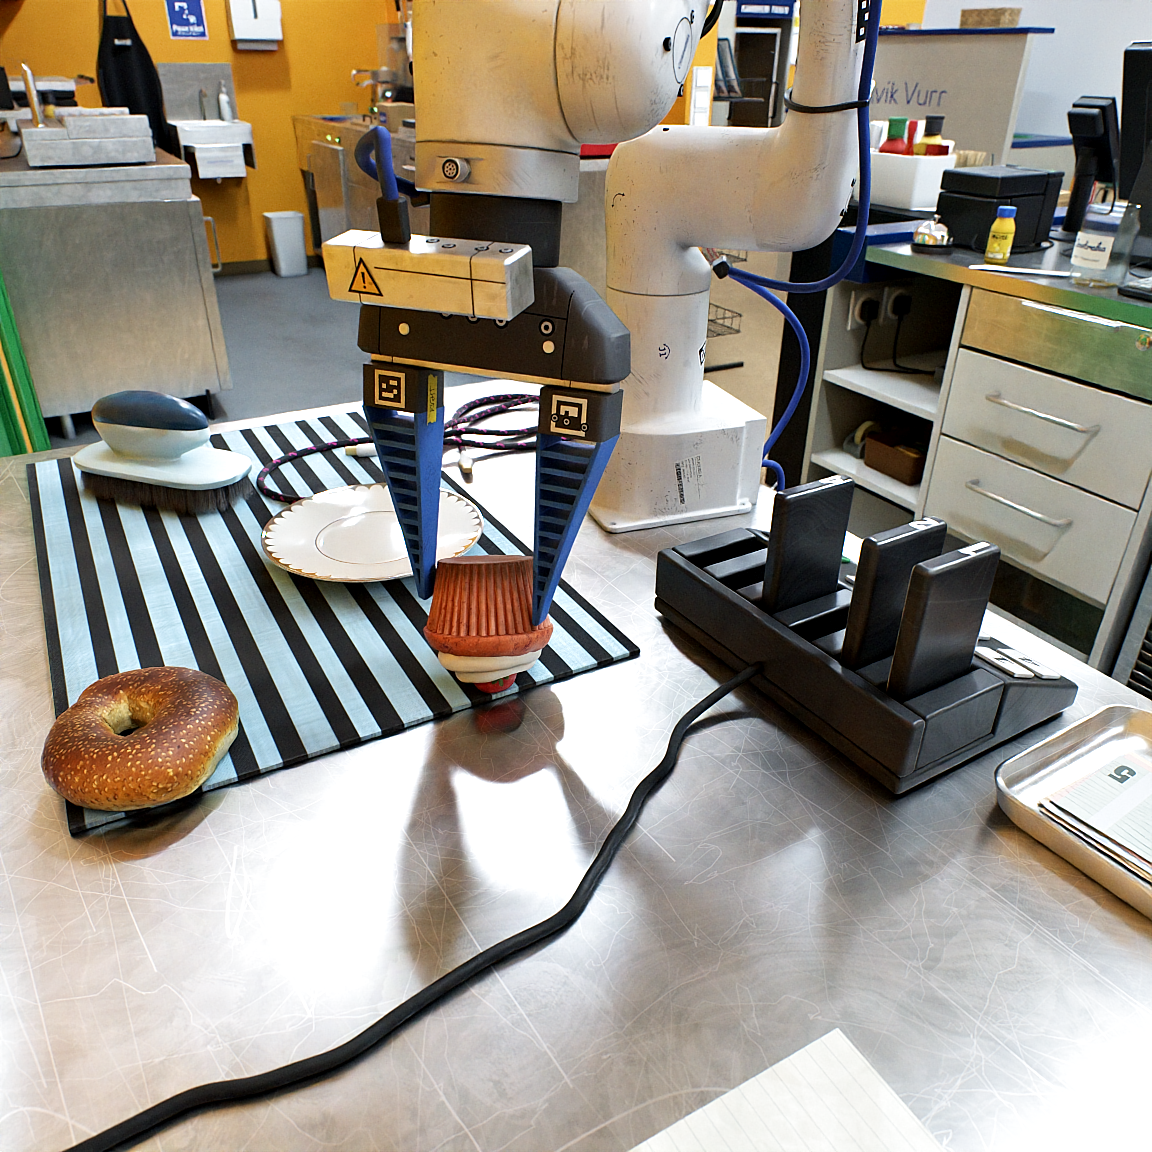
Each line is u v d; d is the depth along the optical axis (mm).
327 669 555
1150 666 1694
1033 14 4781
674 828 448
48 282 3113
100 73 5069
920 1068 343
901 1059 346
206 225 5687
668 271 668
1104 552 1602
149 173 3111
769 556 524
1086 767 485
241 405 3714
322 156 5248
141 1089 333
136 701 492
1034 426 1664
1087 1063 345
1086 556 1634
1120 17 4422
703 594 564
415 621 603
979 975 378
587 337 431
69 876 419
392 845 437
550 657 568
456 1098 332
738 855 434
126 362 3335
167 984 371
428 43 398
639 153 643
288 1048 348
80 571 657
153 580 646
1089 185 1935
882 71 4852
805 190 601
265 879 419
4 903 405
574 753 496
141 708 492
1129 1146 319
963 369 1767
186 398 3783
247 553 682
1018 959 385
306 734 502
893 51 4766
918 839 444
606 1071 341
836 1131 322
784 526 509
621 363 444
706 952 387
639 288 675
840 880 421
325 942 389
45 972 375
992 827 451
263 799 463
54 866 424
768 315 5083
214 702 480
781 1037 353
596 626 599
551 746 501
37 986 370
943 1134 322
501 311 383
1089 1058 347
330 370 4134
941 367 2015
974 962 383
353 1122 324
